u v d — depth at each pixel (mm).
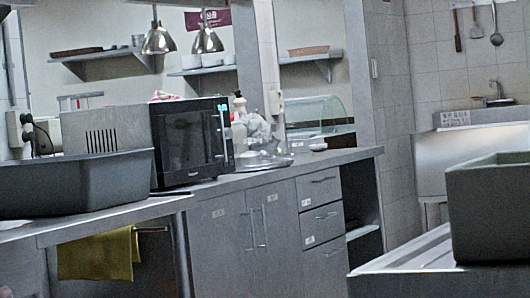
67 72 8510
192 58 7768
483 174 1432
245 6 5188
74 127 3519
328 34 7497
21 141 3478
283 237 3973
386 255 1554
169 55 8081
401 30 7151
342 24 7444
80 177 2859
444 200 6619
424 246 1623
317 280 4221
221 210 3561
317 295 4210
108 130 3461
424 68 7210
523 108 6877
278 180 3905
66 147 3540
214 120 3704
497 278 1346
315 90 7575
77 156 3286
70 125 3526
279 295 3906
